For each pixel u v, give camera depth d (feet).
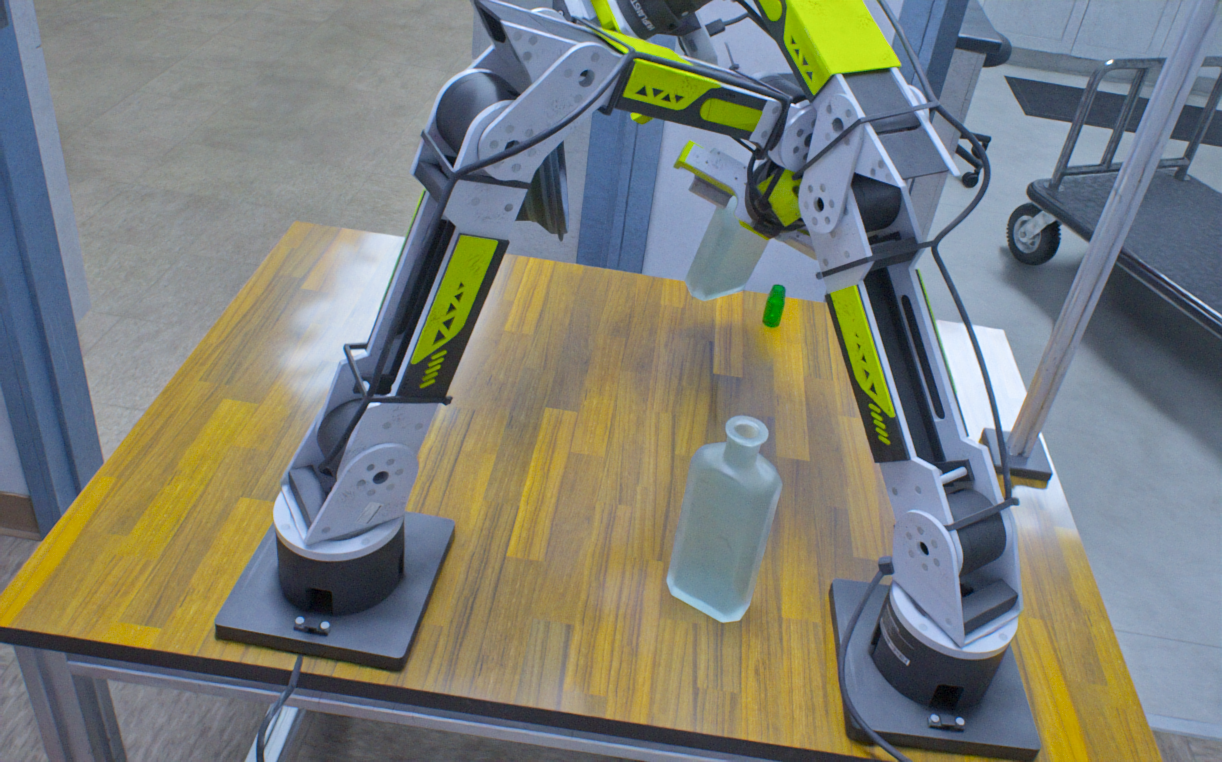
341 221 9.734
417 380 2.317
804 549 3.002
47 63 11.794
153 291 8.427
